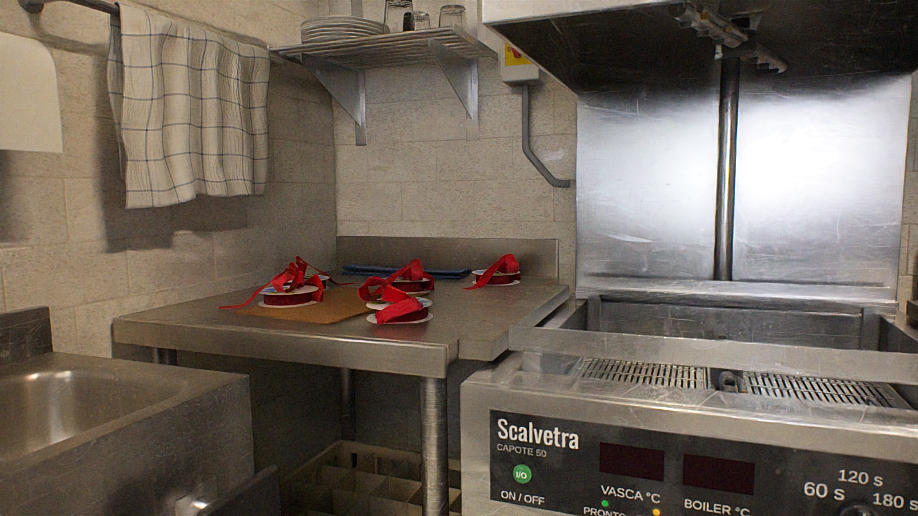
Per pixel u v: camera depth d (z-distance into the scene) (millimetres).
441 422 855
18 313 856
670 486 658
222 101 1125
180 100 1026
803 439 606
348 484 1422
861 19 1077
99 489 579
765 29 1133
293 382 1487
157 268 1101
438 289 1258
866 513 572
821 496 603
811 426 602
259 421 1374
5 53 730
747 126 1162
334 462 1553
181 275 1154
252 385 1349
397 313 915
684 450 648
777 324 1163
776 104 1140
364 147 1588
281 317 973
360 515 1292
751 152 1165
